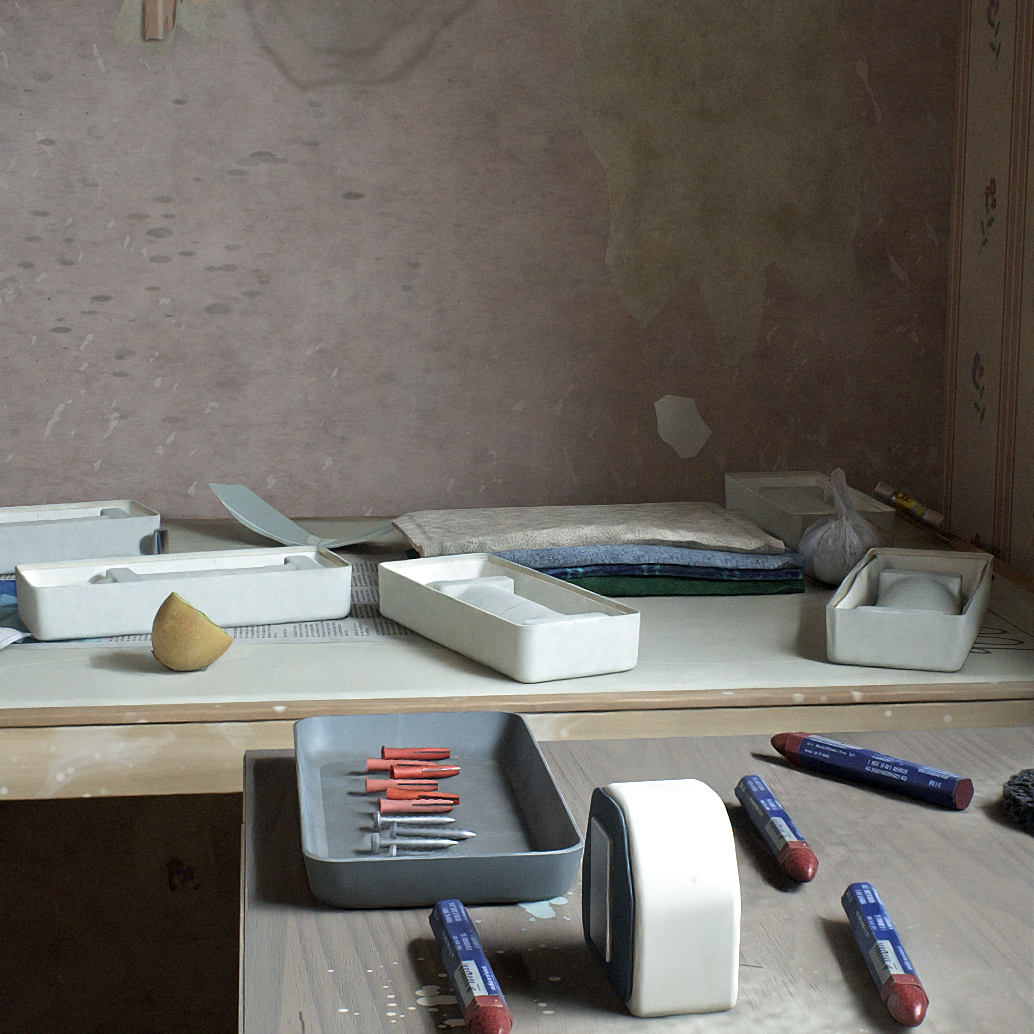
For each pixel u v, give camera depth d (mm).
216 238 1579
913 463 1676
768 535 1359
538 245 1610
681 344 1636
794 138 1620
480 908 778
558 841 826
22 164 1553
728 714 1084
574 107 1595
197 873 1658
